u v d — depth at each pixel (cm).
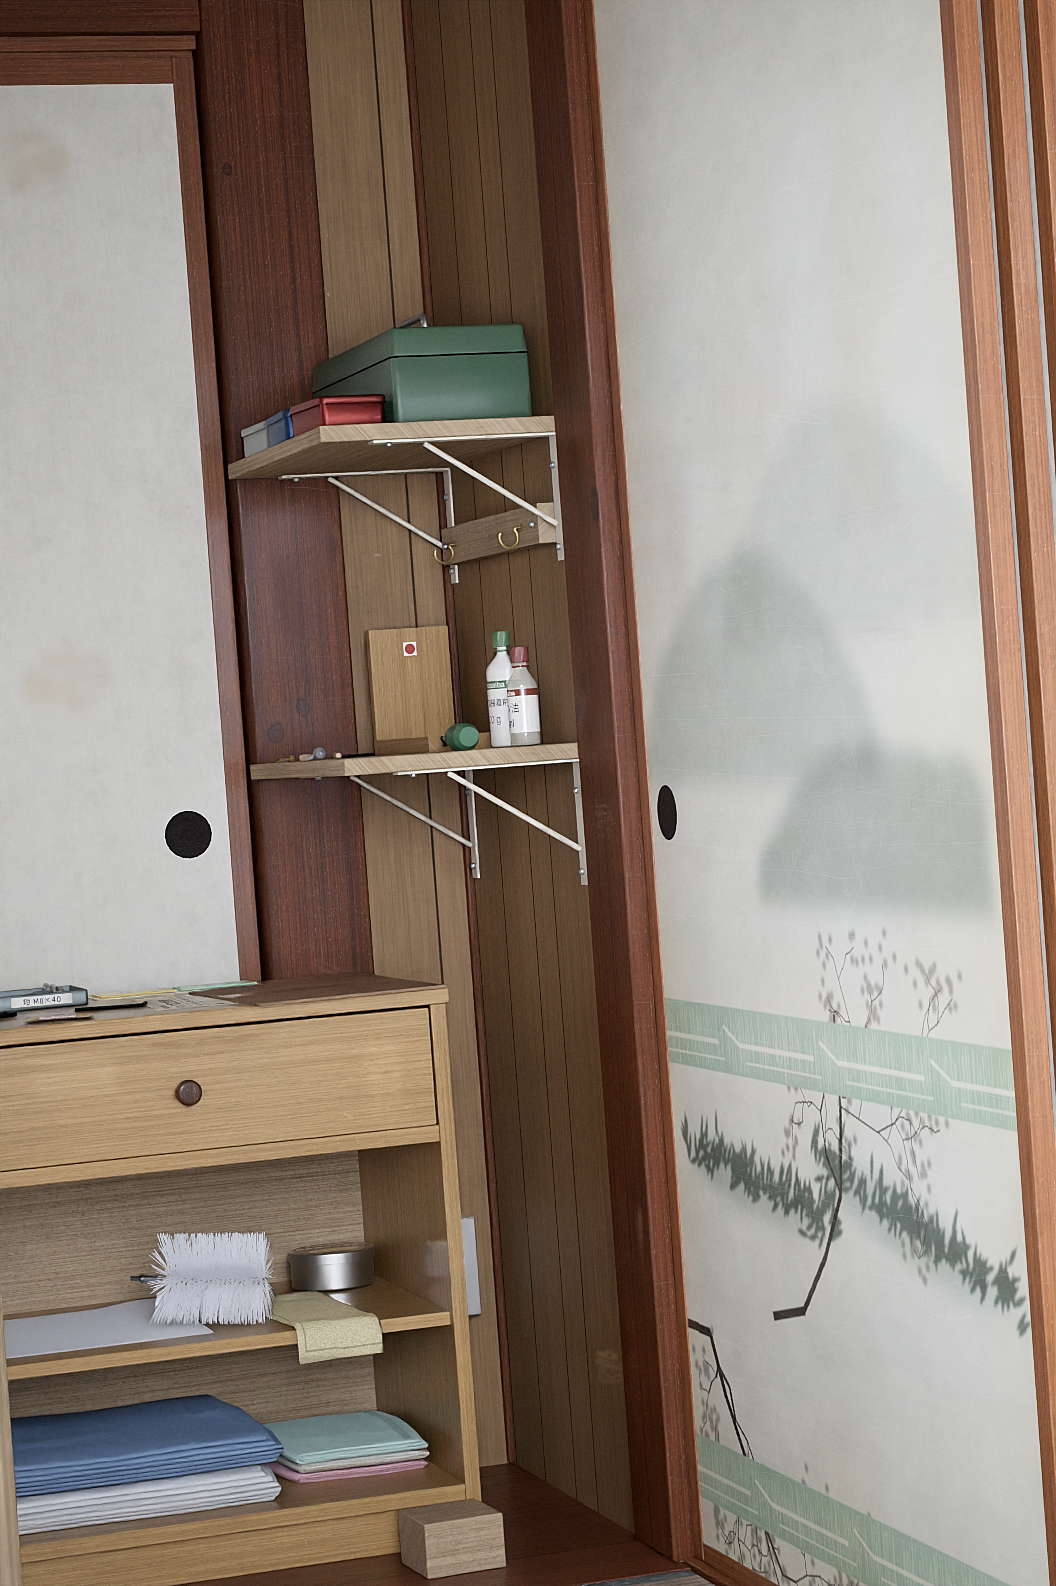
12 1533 73.9
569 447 380.8
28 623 418.6
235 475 417.4
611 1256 390.4
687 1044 366.3
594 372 373.3
